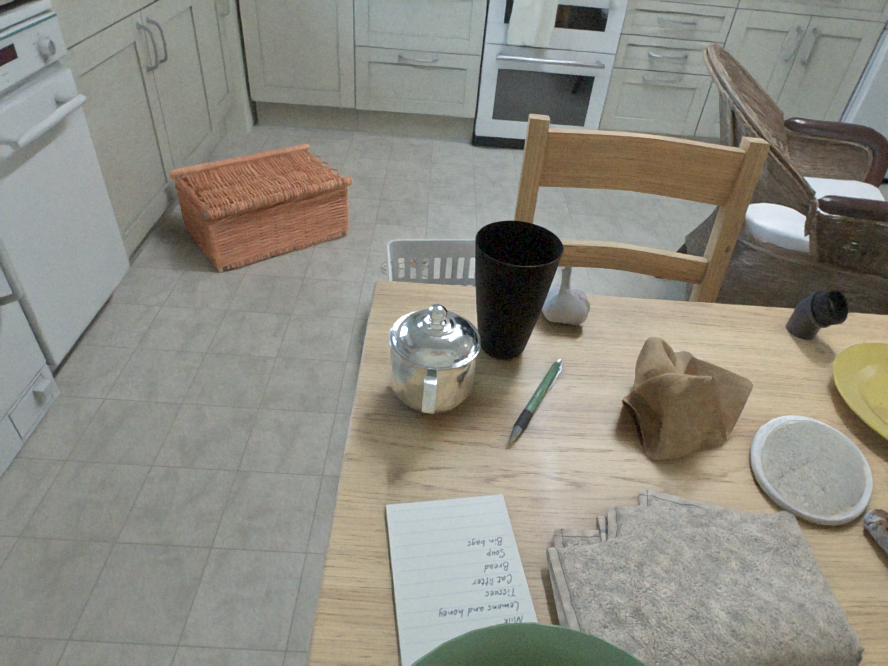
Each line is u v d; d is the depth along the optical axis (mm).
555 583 472
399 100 2870
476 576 480
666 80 2757
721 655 423
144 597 1178
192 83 2299
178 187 2075
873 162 1827
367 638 441
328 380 1680
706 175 939
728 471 588
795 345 752
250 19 2652
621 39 2688
